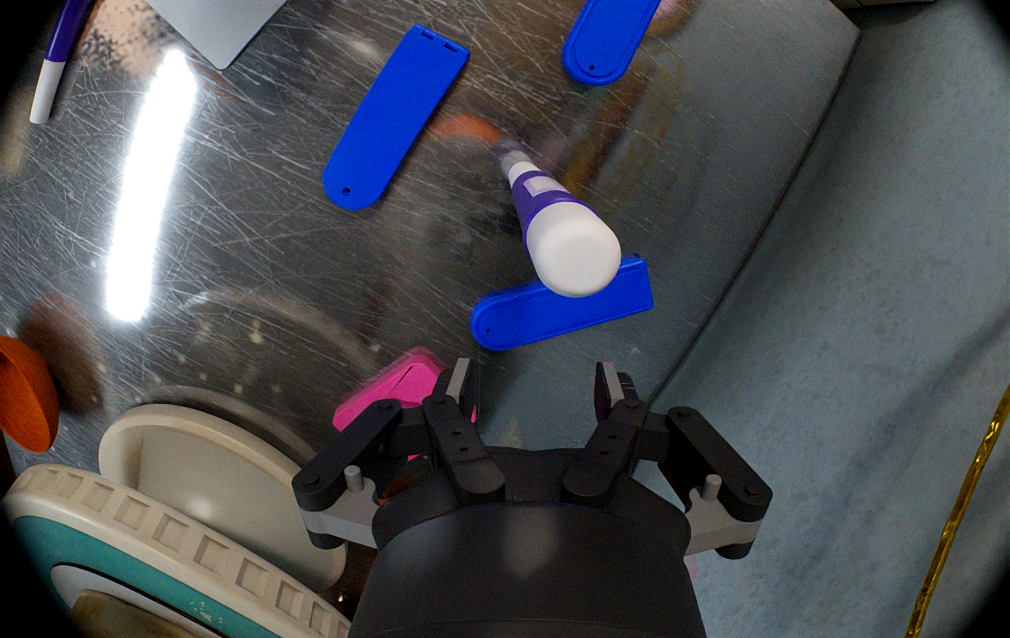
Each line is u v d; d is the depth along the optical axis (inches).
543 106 10.20
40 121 7.84
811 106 10.53
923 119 8.27
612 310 12.03
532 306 11.78
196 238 10.52
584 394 13.42
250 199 10.33
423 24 9.16
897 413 7.21
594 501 4.59
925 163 8.08
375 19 8.99
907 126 8.77
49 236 9.69
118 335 11.30
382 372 12.56
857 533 6.84
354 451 5.61
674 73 10.06
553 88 10.04
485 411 13.35
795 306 11.09
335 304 11.65
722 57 9.93
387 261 11.34
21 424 10.74
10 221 9.17
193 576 7.00
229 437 12.08
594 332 12.64
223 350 11.86
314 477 4.95
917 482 6.15
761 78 10.18
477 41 9.45
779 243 12.49
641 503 4.87
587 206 6.00
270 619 7.66
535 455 5.77
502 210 11.11
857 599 6.02
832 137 11.48
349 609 16.55
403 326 12.07
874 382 8.03
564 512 3.39
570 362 12.94
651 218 11.50
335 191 10.19
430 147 10.35
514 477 5.34
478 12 9.17
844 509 7.40
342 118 9.85
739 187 11.34
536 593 2.62
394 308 11.85
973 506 4.83
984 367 5.65
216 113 9.34
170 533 7.42
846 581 6.47
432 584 2.81
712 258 12.08
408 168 10.50
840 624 6.01
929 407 6.55
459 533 3.25
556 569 2.83
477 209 11.05
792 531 8.31
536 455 5.77
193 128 9.38
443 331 12.23
